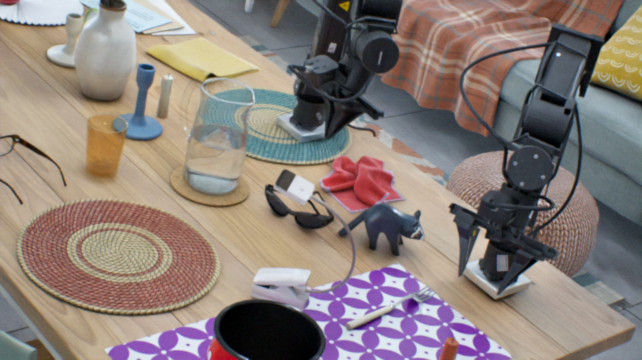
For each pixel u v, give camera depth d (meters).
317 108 2.347
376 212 2.045
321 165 2.298
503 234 1.749
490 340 1.897
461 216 1.755
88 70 2.296
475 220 1.755
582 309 2.036
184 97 2.434
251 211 2.095
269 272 1.873
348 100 1.912
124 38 2.289
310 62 1.948
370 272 1.999
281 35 4.827
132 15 2.728
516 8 4.271
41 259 1.831
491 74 3.942
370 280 1.977
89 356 1.664
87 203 1.999
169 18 2.754
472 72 3.982
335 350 1.790
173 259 1.906
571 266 3.392
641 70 3.734
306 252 2.015
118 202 2.020
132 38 2.308
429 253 2.094
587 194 3.487
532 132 1.727
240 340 1.676
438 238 2.146
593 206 3.461
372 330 1.855
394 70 4.261
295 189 1.780
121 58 2.296
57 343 1.697
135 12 2.745
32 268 1.806
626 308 3.526
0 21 2.573
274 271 1.874
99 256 1.870
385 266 2.027
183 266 1.893
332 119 2.020
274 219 2.087
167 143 2.249
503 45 3.983
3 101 2.261
